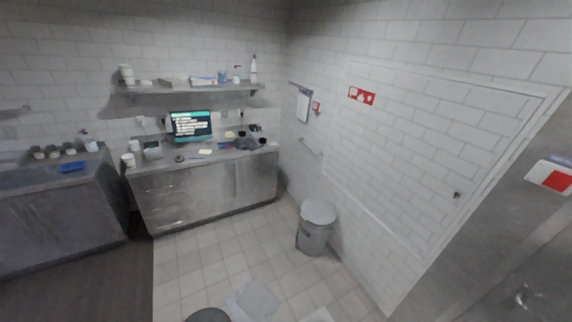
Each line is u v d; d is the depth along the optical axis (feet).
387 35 4.136
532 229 2.831
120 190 6.787
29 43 4.675
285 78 8.001
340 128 5.790
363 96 4.903
